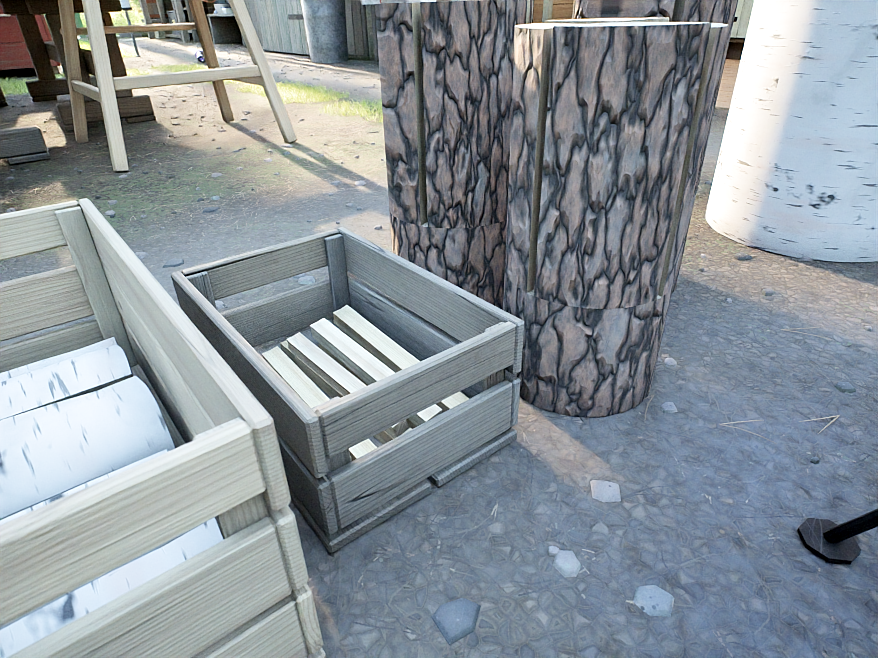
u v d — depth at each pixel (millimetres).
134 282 403
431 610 381
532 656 353
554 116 427
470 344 428
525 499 462
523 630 367
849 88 744
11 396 459
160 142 1742
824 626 365
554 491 469
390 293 605
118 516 219
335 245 647
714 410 556
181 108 2324
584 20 484
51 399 467
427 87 576
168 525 235
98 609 238
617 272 469
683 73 397
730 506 452
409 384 399
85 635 231
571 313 496
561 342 515
